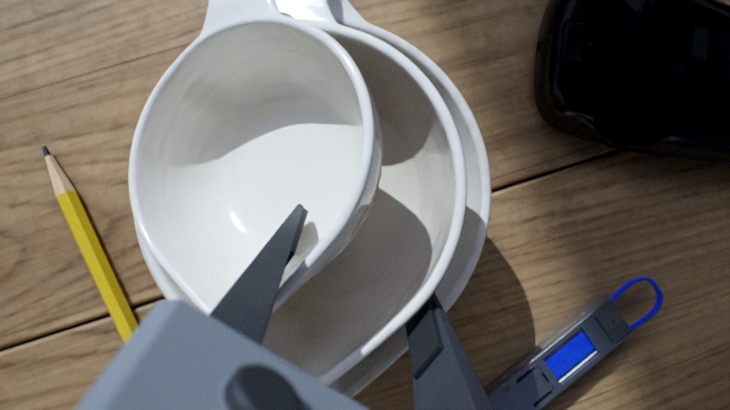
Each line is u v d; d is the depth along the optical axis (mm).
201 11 215
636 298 234
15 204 206
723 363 239
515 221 228
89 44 210
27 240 206
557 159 231
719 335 239
